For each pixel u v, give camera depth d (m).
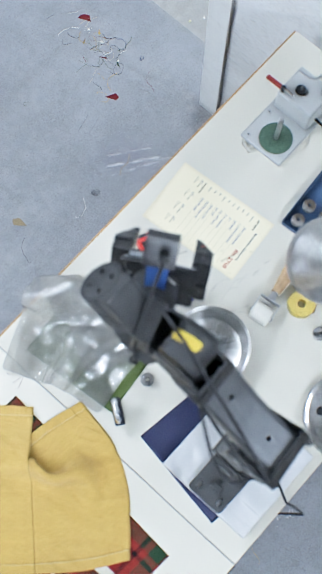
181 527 1.582
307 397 1.626
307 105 1.705
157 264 1.094
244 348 1.643
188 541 1.576
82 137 2.592
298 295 1.671
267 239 1.716
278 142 1.754
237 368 1.635
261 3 1.948
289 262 1.341
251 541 1.575
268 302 1.685
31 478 1.592
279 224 1.724
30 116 2.610
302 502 2.327
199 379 1.053
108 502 1.588
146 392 1.643
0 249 2.508
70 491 1.592
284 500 1.557
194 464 1.591
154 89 2.629
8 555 1.567
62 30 2.681
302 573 2.283
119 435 1.624
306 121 1.724
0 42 2.672
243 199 1.737
